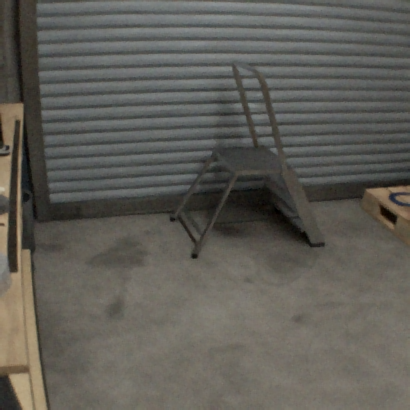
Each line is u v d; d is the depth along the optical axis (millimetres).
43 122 2452
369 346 1873
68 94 2402
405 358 1804
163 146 2663
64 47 2270
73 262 2365
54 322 1955
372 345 1879
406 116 2901
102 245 2518
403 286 2254
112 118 2523
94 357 1782
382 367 1761
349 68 2663
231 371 1744
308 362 1792
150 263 2385
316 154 2904
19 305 791
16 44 2252
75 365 1736
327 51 2571
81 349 1818
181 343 1877
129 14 2264
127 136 2587
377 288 2239
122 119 2545
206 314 2047
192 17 2328
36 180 2582
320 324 2000
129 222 2747
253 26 2419
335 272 2356
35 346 1639
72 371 1706
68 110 2451
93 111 2477
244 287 2231
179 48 2397
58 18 2192
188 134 2658
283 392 1648
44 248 2468
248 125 2529
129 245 2528
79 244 2518
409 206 2734
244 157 2462
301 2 2397
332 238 2653
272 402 1603
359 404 1588
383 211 2871
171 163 2737
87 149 2577
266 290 2214
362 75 2692
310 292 2206
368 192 2899
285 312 2071
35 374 1514
